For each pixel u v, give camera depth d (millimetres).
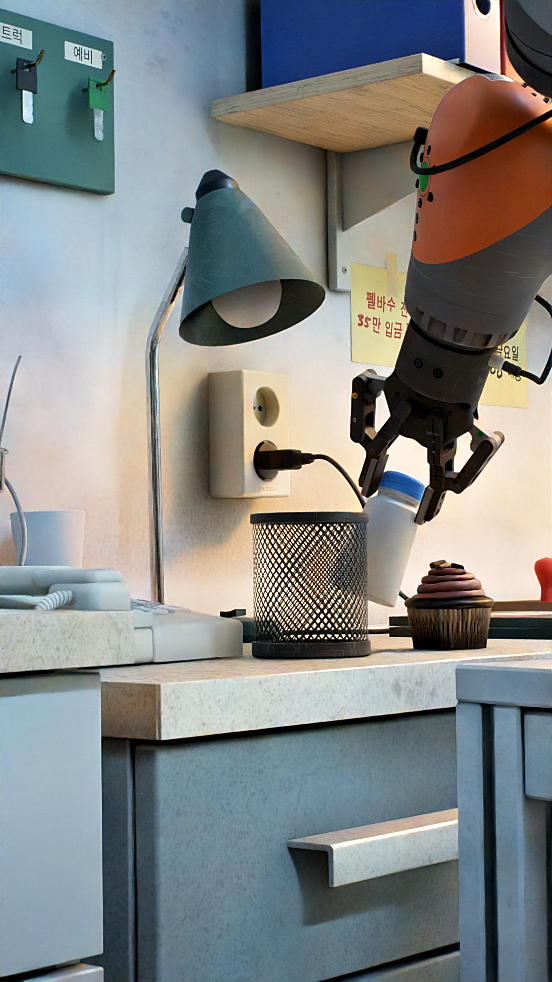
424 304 1468
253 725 1051
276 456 1767
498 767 782
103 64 1679
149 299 1734
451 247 1427
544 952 776
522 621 1540
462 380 1499
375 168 1920
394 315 2032
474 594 1361
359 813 1141
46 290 1633
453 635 1353
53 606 1147
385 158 1912
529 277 1441
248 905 1058
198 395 1782
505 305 1452
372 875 1093
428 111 1771
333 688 1108
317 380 1924
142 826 1010
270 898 1073
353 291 1976
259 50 1872
